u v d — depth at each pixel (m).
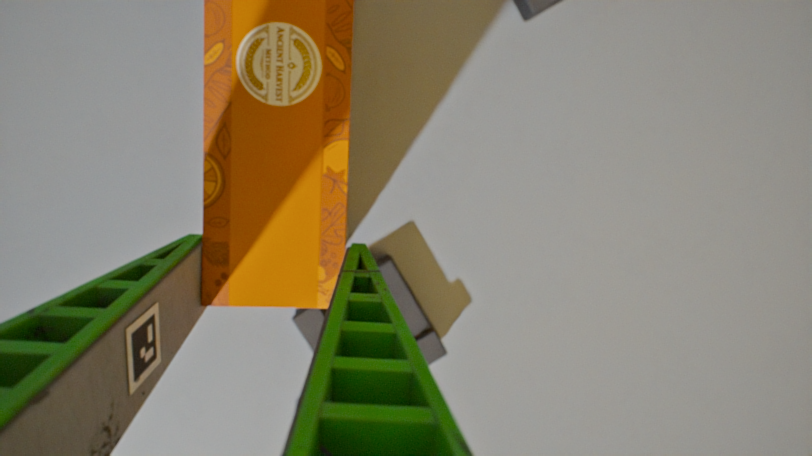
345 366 0.095
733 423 0.312
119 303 0.111
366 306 0.120
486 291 0.289
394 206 0.280
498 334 0.292
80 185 0.263
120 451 0.276
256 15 0.143
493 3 0.275
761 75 0.294
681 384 0.306
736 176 0.298
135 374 0.114
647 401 0.305
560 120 0.285
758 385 0.311
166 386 0.276
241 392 0.280
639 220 0.295
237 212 0.147
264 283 0.149
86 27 0.256
